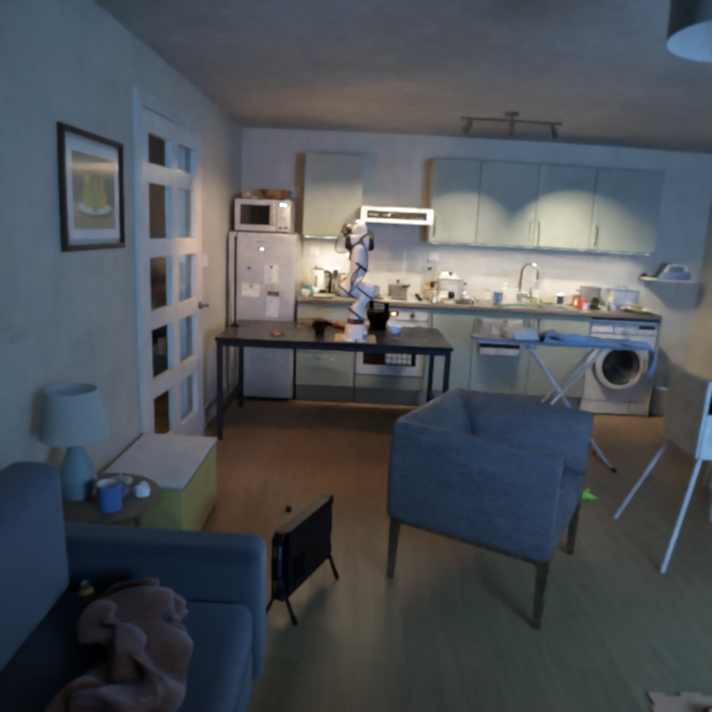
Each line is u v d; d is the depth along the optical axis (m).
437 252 5.351
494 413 2.745
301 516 2.266
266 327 4.382
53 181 2.049
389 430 4.449
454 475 2.275
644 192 4.918
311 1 2.203
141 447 2.829
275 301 4.848
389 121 4.588
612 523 3.103
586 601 2.407
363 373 5.015
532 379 5.009
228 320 4.891
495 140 5.152
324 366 5.010
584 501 3.361
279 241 4.746
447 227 5.007
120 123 2.588
